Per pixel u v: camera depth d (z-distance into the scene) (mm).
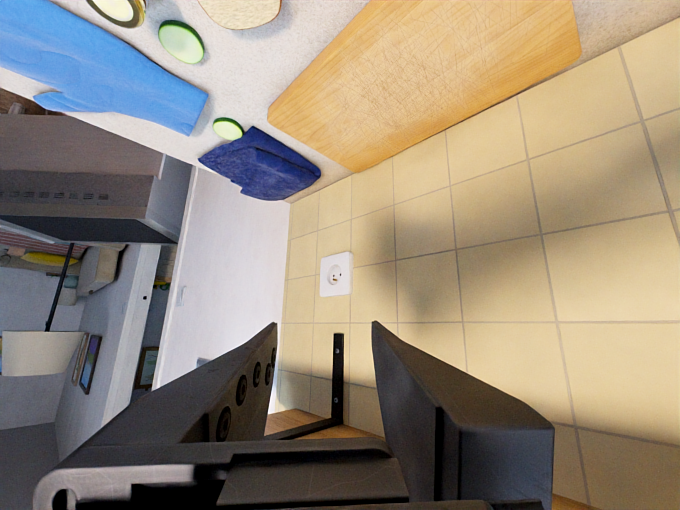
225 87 381
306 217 665
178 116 412
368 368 457
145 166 1501
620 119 300
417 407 75
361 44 297
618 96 305
